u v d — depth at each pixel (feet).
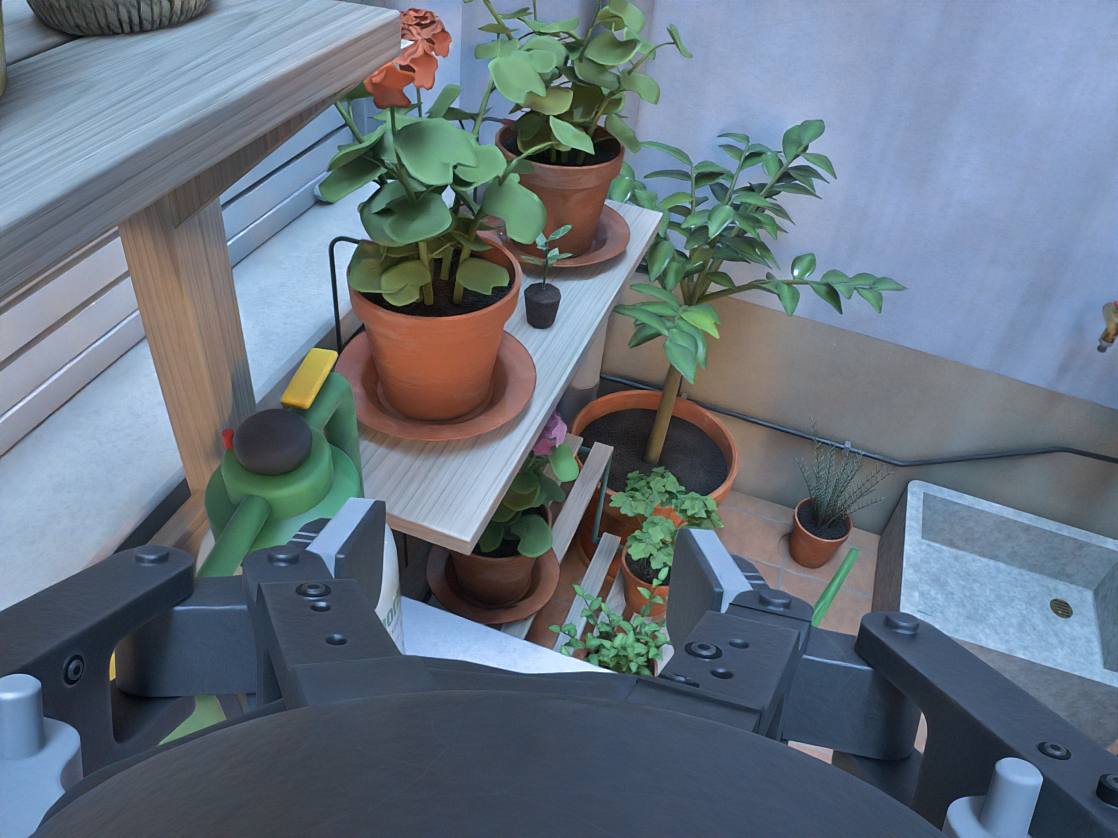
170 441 2.201
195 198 1.410
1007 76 4.193
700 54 4.722
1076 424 5.262
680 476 5.546
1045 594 5.836
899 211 4.869
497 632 2.206
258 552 0.410
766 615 0.395
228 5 1.041
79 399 2.292
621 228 3.453
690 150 5.108
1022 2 3.952
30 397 2.140
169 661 0.375
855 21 4.311
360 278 2.229
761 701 0.274
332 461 1.558
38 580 1.822
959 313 5.117
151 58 0.873
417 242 2.246
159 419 2.261
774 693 0.284
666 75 4.869
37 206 0.623
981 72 4.231
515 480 3.243
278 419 1.443
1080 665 4.825
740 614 0.394
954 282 5.007
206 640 0.380
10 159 0.670
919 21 4.193
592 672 0.335
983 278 4.922
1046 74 4.114
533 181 3.035
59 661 0.291
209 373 1.715
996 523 5.831
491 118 3.196
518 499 3.309
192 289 1.582
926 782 0.330
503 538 3.731
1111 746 5.121
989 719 0.303
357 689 0.240
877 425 5.837
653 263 4.336
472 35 3.210
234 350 1.779
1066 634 5.568
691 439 5.820
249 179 2.801
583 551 6.090
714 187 4.812
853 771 0.386
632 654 3.814
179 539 1.856
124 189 0.708
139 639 0.369
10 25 0.947
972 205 4.683
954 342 5.248
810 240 5.190
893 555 5.721
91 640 0.310
